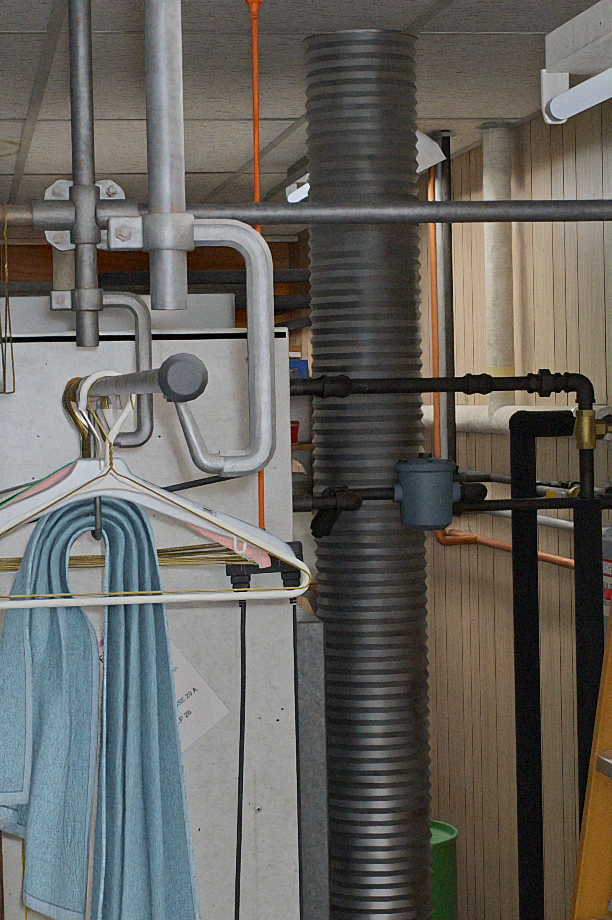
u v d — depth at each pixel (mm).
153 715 2617
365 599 3950
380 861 3958
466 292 5947
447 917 5681
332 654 3977
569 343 4955
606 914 4020
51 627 2625
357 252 3930
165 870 2675
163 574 3272
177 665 3277
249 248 1645
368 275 3928
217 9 3679
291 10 3705
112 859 2633
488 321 5337
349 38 3923
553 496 4463
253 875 3301
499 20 3846
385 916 3961
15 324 4609
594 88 2353
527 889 4568
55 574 2594
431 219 2750
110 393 2231
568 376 4081
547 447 5164
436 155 5134
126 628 2647
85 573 3255
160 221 1622
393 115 3940
